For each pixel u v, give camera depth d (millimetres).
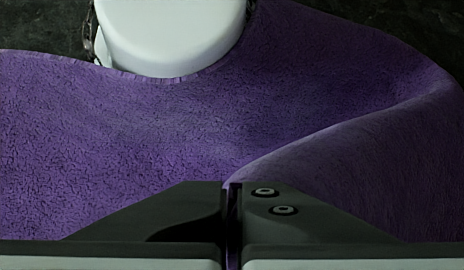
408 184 297
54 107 348
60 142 362
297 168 234
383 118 307
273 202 186
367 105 369
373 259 130
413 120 318
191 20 293
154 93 315
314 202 186
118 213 178
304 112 356
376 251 132
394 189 285
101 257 130
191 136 350
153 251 132
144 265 127
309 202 186
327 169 247
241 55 311
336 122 368
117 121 343
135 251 132
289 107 345
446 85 354
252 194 191
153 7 294
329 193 236
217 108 325
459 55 381
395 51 366
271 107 337
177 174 365
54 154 364
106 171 365
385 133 297
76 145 362
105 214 362
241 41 310
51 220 361
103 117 342
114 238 164
